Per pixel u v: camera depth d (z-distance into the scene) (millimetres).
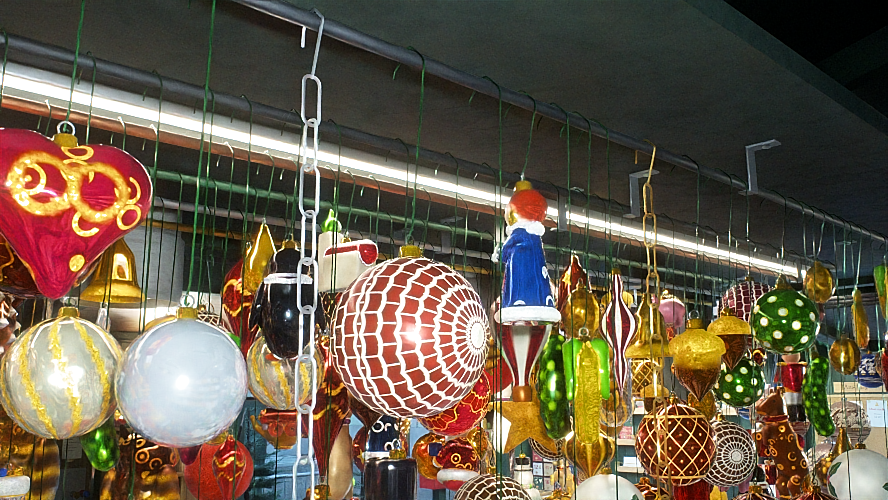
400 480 502
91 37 463
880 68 1455
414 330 351
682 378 576
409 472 506
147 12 434
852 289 1584
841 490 772
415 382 354
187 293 311
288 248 483
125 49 480
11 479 589
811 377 715
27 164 264
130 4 425
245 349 652
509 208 459
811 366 735
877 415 5710
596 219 922
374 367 354
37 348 362
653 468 750
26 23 444
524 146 680
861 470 764
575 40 476
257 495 6816
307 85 540
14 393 358
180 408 282
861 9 1379
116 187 284
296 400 339
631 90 556
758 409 935
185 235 1016
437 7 433
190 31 457
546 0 427
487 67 514
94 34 459
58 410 361
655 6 434
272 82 534
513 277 445
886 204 908
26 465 798
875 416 5719
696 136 658
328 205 733
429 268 372
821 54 1504
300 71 516
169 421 283
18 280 442
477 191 787
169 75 520
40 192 266
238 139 615
